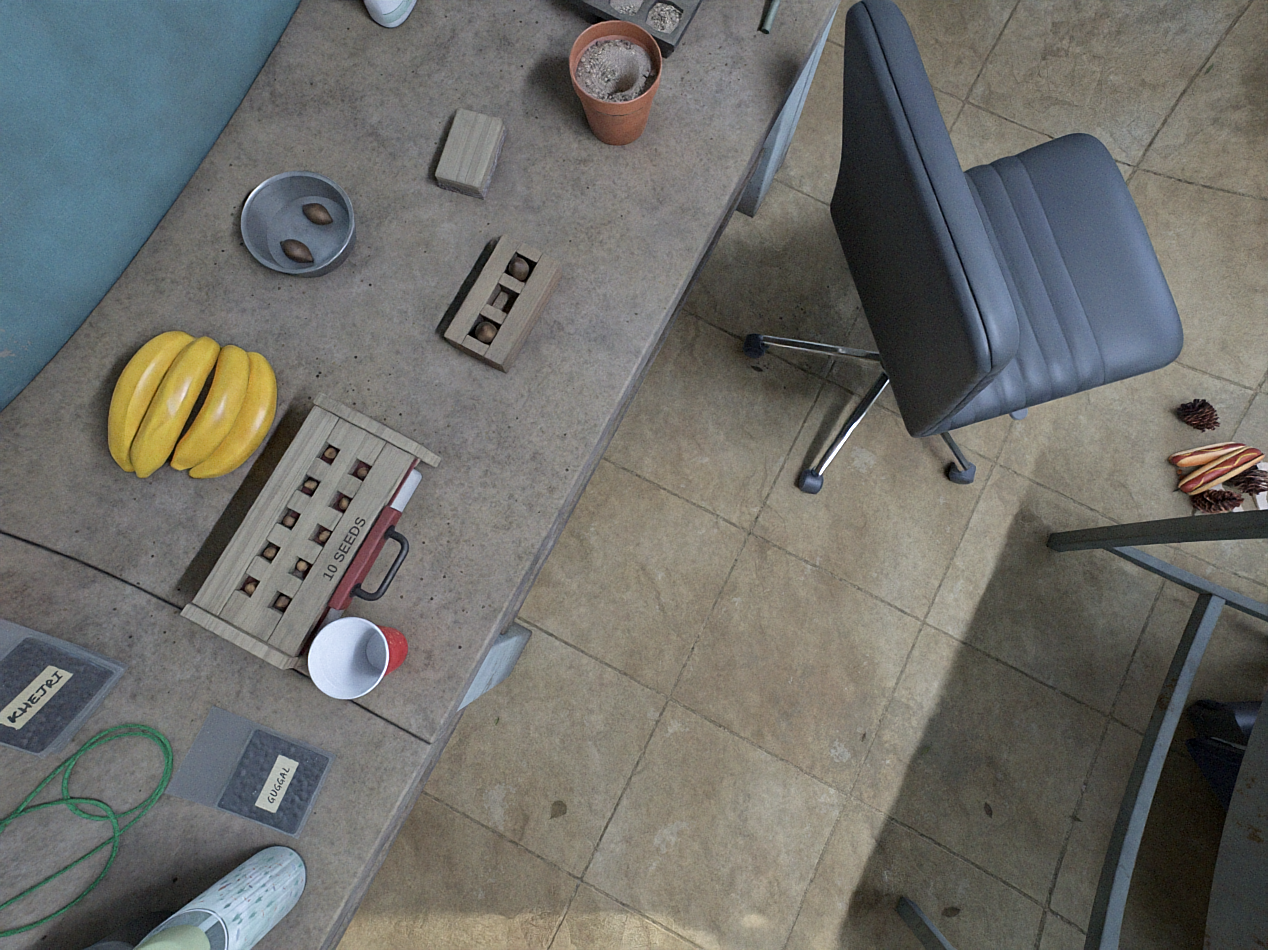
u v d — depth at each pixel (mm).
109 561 802
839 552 1664
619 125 842
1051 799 1581
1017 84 1869
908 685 1616
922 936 1415
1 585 798
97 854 756
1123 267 1163
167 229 868
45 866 756
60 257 803
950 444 1601
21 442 823
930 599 1649
